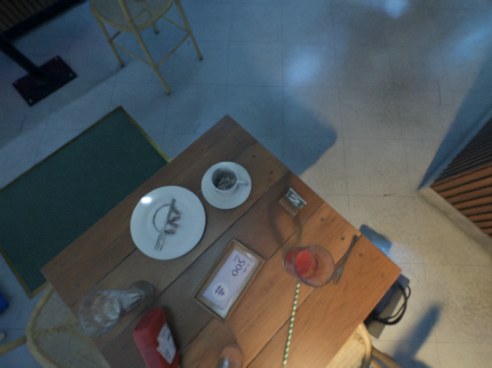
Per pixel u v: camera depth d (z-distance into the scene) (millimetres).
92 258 653
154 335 510
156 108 1645
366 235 1411
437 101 1673
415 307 1304
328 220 685
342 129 1607
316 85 1705
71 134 1586
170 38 1817
